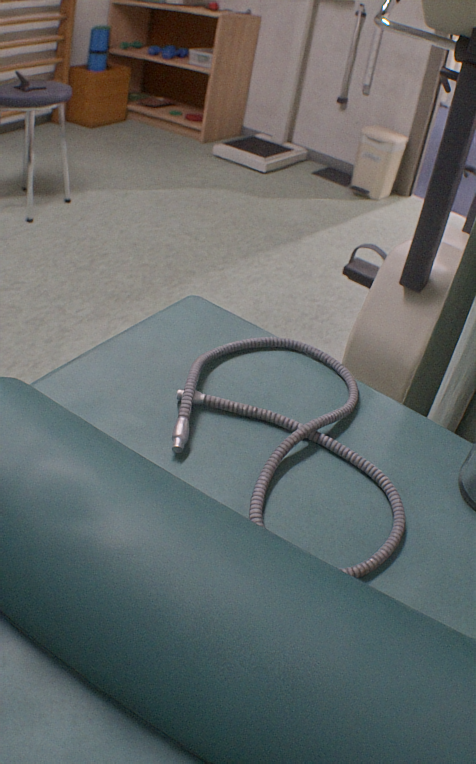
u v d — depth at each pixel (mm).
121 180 2732
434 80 2745
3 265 1999
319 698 323
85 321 1807
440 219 1041
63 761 339
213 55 3008
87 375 654
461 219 3081
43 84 2140
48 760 337
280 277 2195
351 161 3273
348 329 1992
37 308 1825
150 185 2723
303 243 2456
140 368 677
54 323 1777
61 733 355
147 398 640
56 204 2439
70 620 370
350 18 2834
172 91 3717
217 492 555
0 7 2640
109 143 3163
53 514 397
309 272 2262
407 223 2858
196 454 588
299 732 316
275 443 617
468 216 1530
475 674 335
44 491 407
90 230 2282
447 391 772
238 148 3105
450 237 1383
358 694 322
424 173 3656
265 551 401
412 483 599
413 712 313
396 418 676
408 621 372
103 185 2659
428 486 599
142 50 3455
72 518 395
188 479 562
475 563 526
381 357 1203
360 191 2967
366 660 337
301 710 321
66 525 392
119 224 2354
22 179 2626
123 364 678
